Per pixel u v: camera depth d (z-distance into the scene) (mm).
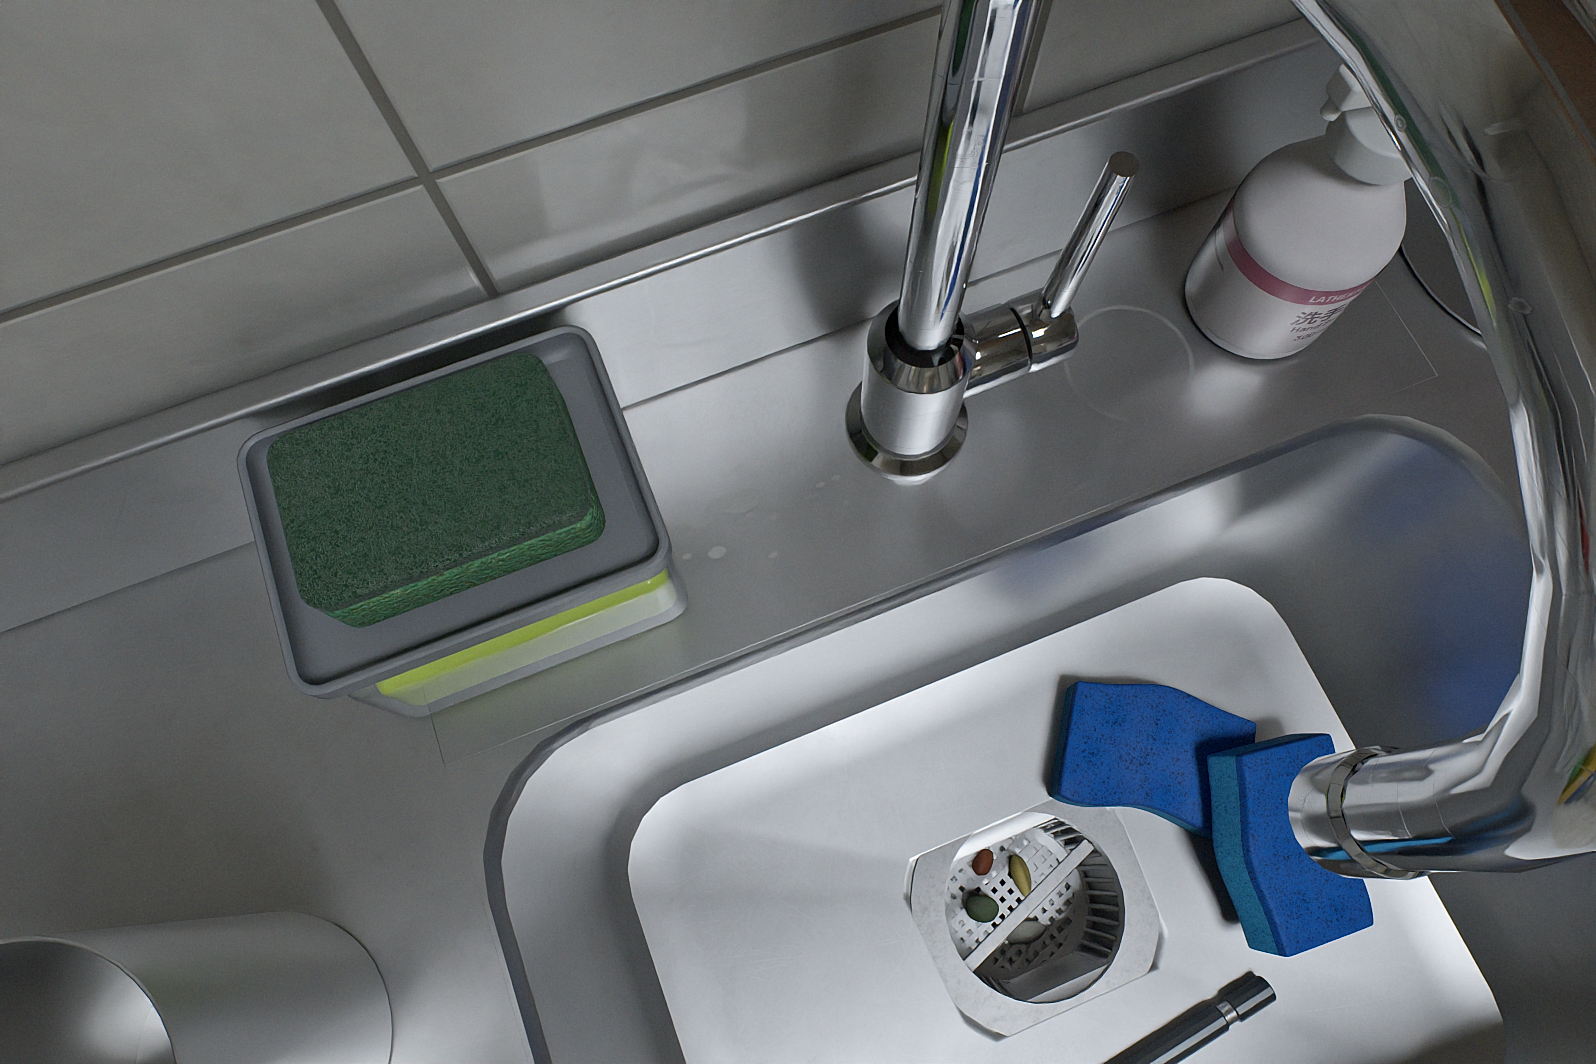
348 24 237
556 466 309
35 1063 308
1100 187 308
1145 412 429
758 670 415
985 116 236
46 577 378
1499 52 104
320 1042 307
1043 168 384
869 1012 531
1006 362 377
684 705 421
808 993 534
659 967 532
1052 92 367
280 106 250
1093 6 333
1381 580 505
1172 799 538
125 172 250
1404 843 166
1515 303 108
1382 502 475
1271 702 579
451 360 351
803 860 555
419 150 279
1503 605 436
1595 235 102
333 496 307
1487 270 109
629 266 349
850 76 319
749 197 355
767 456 424
